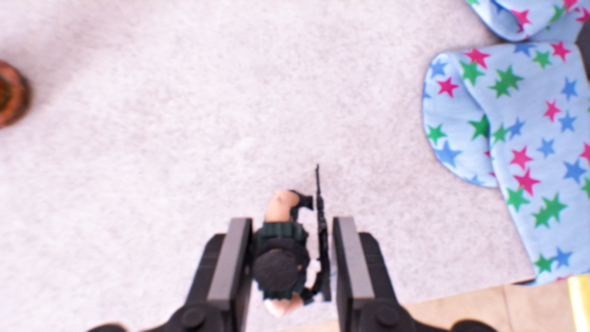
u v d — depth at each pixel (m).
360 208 0.196
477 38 0.211
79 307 0.183
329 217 0.195
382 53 0.207
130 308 0.185
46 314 0.182
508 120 0.187
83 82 0.197
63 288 0.184
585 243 0.195
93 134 0.194
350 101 0.203
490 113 0.185
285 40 0.205
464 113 0.195
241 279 0.093
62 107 0.195
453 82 0.204
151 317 0.185
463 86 0.203
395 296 0.089
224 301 0.083
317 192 0.138
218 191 0.194
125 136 0.195
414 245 0.195
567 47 0.199
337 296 0.104
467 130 0.193
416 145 0.202
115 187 0.191
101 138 0.194
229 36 0.204
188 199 0.192
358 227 0.195
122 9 0.202
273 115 0.200
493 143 0.192
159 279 0.187
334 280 0.109
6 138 0.191
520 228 0.197
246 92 0.200
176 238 0.190
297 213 0.148
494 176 0.199
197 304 0.080
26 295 0.183
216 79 0.200
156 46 0.201
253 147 0.197
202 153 0.196
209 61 0.201
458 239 0.197
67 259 0.186
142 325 0.184
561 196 0.198
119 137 0.194
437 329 0.080
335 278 0.106
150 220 0.190
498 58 0.194
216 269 0.092
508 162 0.197
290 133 0.199
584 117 0.202
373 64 0.206
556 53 0.198
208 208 0.192
